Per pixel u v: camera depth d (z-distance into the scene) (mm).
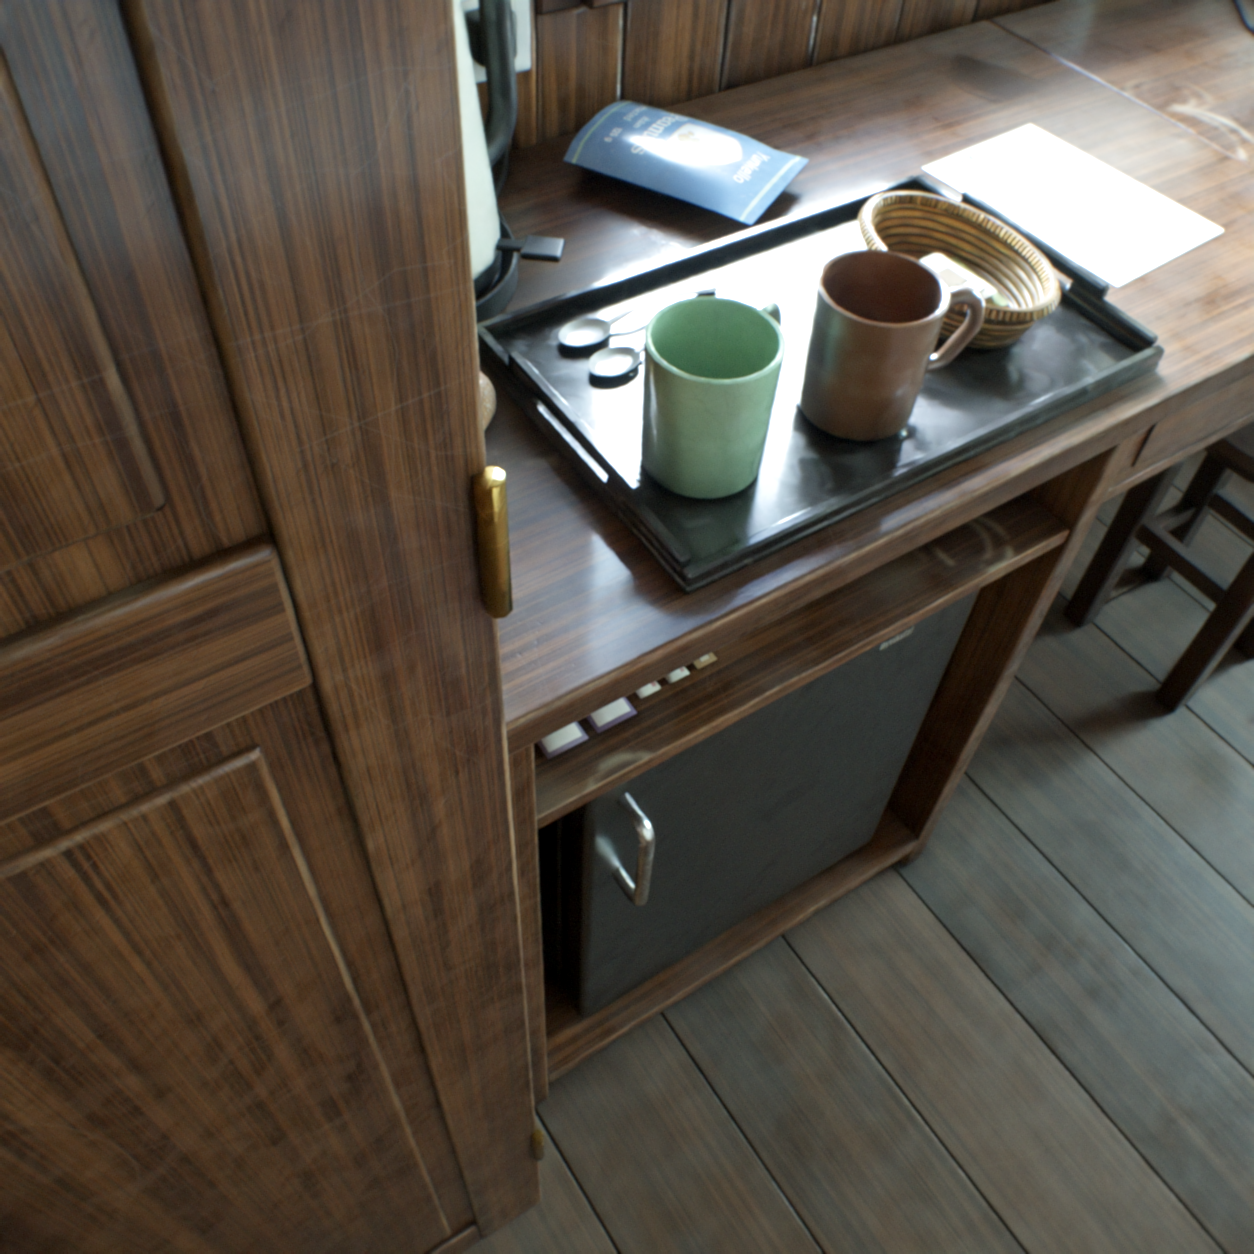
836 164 978
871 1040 1262
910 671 1009
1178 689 1534
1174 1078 1246
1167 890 1392
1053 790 1477
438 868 486
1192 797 1478
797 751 986
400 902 488
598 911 981
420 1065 657
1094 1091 1234
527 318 799
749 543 664
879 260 717
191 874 393
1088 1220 1151
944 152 1000
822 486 713
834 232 897
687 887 1068
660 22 987
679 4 985
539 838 997
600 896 960
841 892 1303
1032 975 1316
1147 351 798
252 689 342
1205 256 913
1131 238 922
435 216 263
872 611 869
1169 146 1027
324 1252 796
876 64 1104
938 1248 1130
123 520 276
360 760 398
